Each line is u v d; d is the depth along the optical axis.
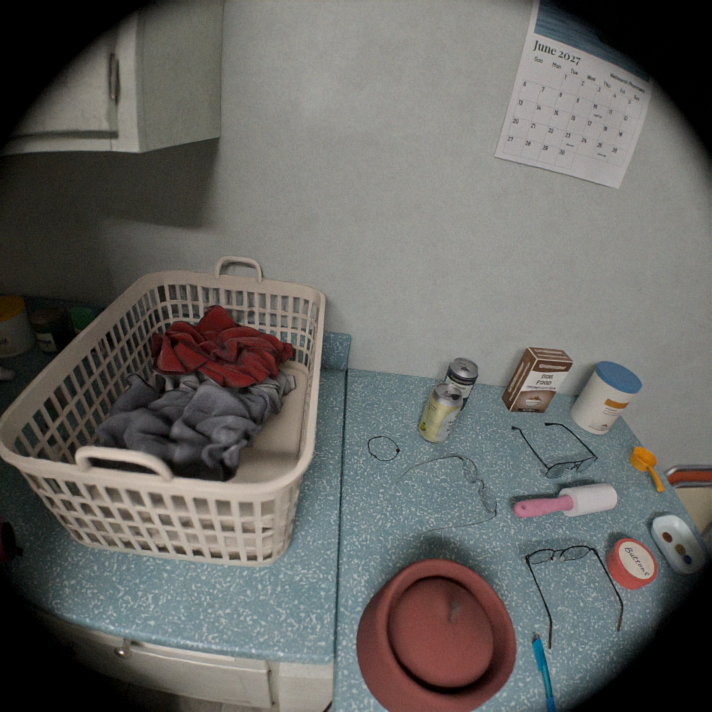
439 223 0.718
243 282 0.751
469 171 0.659
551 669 0.415
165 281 0.732
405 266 0.772
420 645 0.357
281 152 0.643
